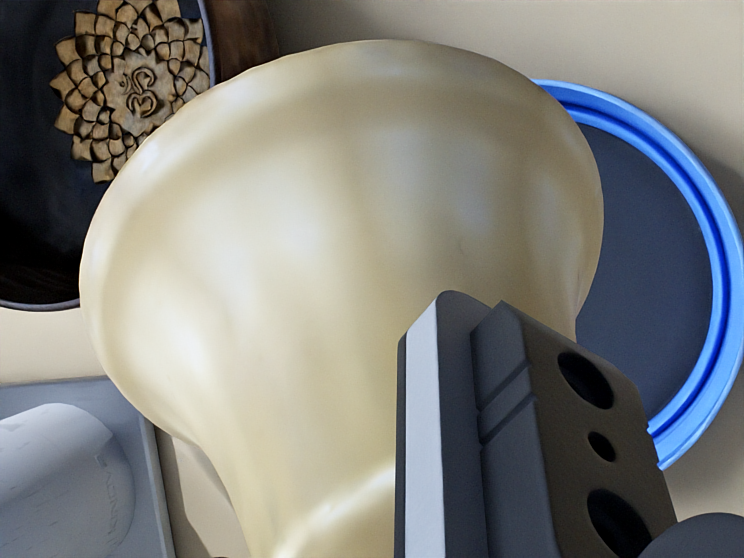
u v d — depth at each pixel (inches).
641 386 15.59
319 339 4.07
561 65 15.53
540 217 4.79
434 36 16.25
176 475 19.45
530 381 2.89
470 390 3.18
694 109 14.86
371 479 3.62
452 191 4.46
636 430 3.08
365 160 4.40
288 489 3.84
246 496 4.15
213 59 13.83
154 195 4.54
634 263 15.32
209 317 4.45
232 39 14.25
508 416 2.91
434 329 3.35
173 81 18.11
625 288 15.41
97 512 18.18
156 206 4.56
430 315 3.45
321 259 4.24
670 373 15.41
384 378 3.86
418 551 2.65
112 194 4.69
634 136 14.76
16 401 20.21
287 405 4.01
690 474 15.61
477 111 4.64
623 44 15.13
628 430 3.04
